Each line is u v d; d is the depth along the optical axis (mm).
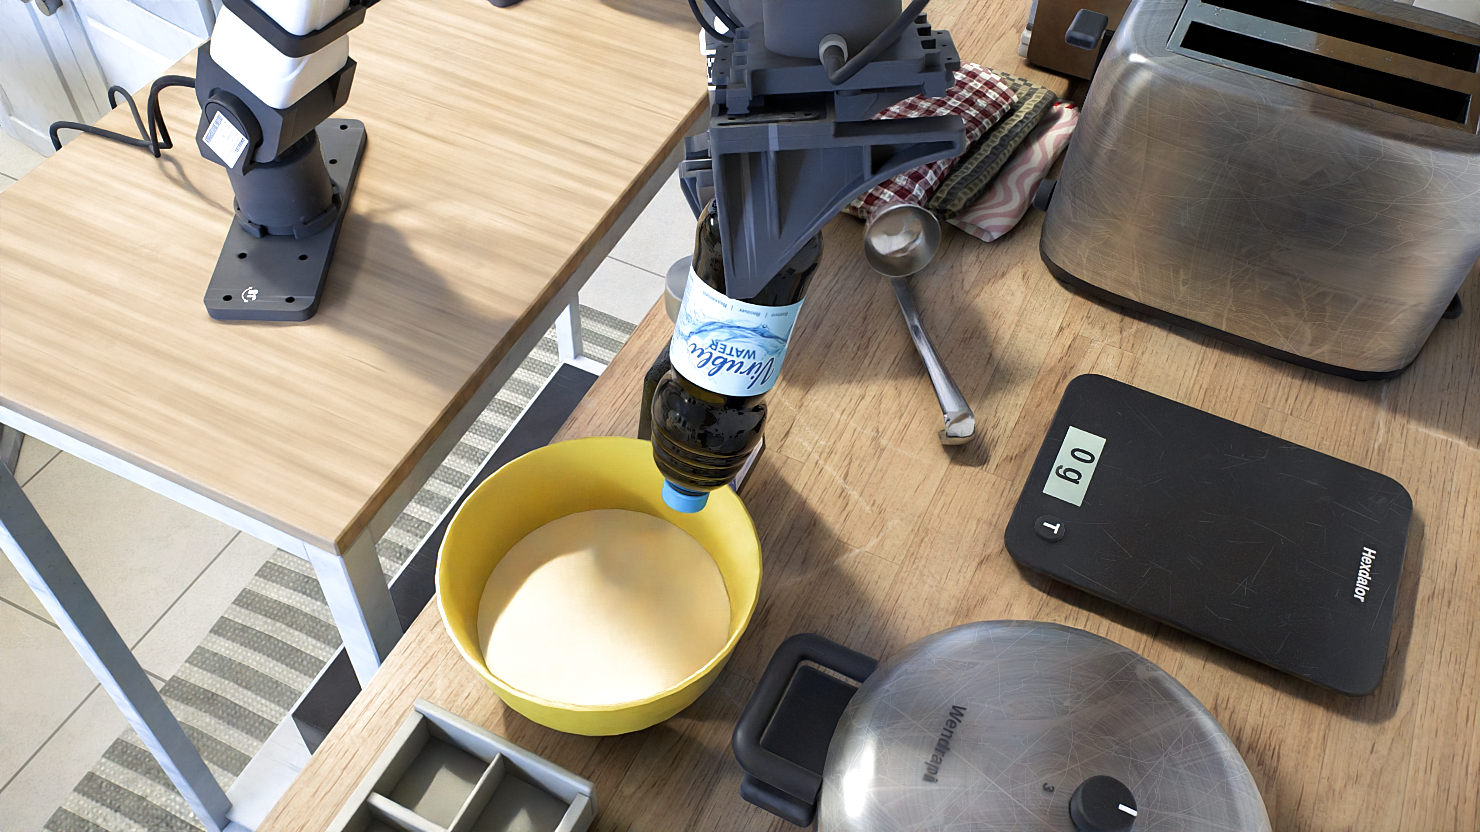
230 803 1438
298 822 664
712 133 500
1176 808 579
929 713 605
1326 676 719
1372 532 783
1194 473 808
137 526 1862
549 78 1012
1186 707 613
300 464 761
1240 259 846
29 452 1941
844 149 518
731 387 592
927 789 580
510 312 847
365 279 862
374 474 758
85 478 1913
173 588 1798
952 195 952
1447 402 877
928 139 496
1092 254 900
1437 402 877
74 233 880
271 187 838
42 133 2320
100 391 792
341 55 776
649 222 2318
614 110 989
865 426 847
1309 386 883
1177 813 577
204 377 802
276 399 793
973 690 613
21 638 1741
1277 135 779
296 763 1478
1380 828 683
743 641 740
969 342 899
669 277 675
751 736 618
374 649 822
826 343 894
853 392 866
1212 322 890
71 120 2193
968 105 995
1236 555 769
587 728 641
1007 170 1001
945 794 579
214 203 905
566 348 1878
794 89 507
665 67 1027
